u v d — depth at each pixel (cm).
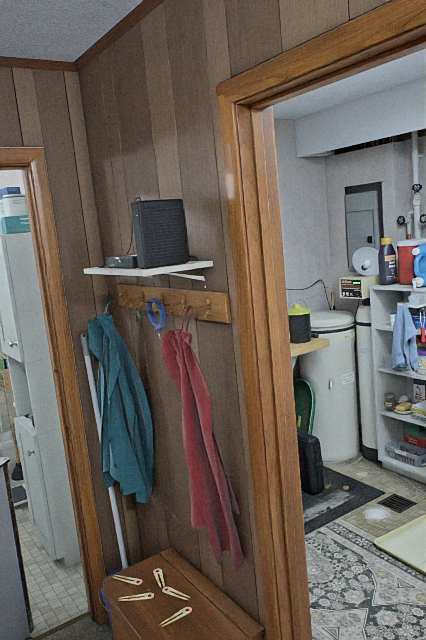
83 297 233.1
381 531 302.2
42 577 291.2
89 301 234.8
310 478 344.7
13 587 228.6
